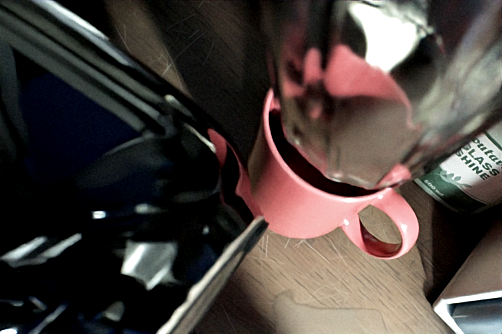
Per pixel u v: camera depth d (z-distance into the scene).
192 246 0.128
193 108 0.150
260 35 0.314
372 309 0.302
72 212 0.101
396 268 0.320
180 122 0.135
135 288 0.112
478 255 0.332
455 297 0.302
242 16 0.311
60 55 0.117
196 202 0.129
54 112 0.106
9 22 0.113
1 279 0.091
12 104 0.101
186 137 0.134
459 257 0.352
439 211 0.354
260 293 0.268
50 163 0.100
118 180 0.110
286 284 0.277
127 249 0.109
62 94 0.110
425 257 0.336
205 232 0.133
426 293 0.328
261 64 0.309
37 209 0.096
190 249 0.127
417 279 0.327
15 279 0.093
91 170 0.106
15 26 0.114
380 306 0.306
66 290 0.099
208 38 0.294
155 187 0.117
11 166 0.096
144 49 0.271
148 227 0.114
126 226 0.109
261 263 0.273
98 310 0.105
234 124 0.287
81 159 0.105
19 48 0.110
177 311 0.122
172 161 0.124
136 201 0.112
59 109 0.107
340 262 0.300
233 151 0.160
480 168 0.293
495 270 0.286
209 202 0.135
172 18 0.285
